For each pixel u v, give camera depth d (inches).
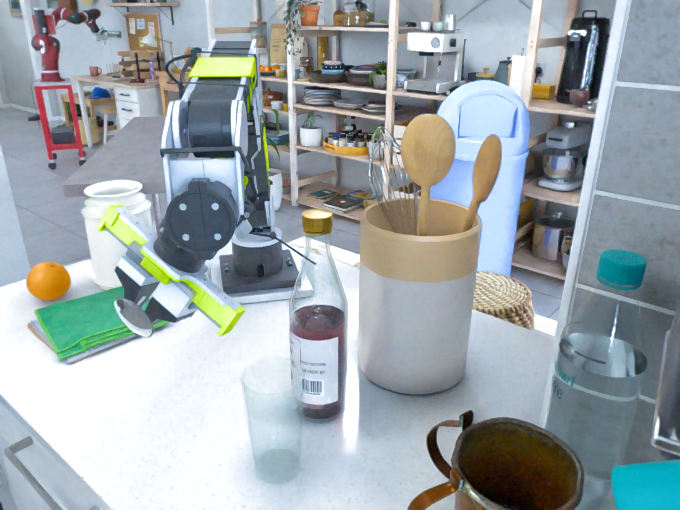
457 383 31.00
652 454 23.84
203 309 23.14
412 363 29.03
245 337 35.25
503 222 107.18
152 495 23.76
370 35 155.31
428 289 27.29
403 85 140.16
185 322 36.91
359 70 140.36
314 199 164.95
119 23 232.98
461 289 28.01
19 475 36.76
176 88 190.73
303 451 26.17
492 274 46.25
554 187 118.93
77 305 37.33
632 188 21.18
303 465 25.36
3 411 34.17
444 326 28.36
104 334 34.22
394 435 27.18
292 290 39.87
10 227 77.57
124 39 234.14
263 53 178.33
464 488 17.79
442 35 122.22
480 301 41.74
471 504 17.97
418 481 24.53
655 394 23.00
